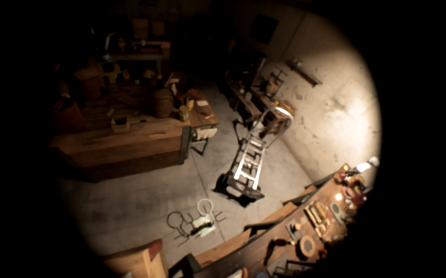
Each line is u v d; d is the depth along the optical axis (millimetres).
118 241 1086
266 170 2110
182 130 1231
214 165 1956
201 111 1483
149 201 1431
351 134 1518
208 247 1262
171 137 1253
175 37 4264
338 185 1164
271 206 1723
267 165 2182
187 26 4239
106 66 1727
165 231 1273
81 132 877
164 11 3819
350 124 1516
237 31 3303
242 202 1684
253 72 2580
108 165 1227
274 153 2402
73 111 743
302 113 2191
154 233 1233
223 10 3629
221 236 1364
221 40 3266
